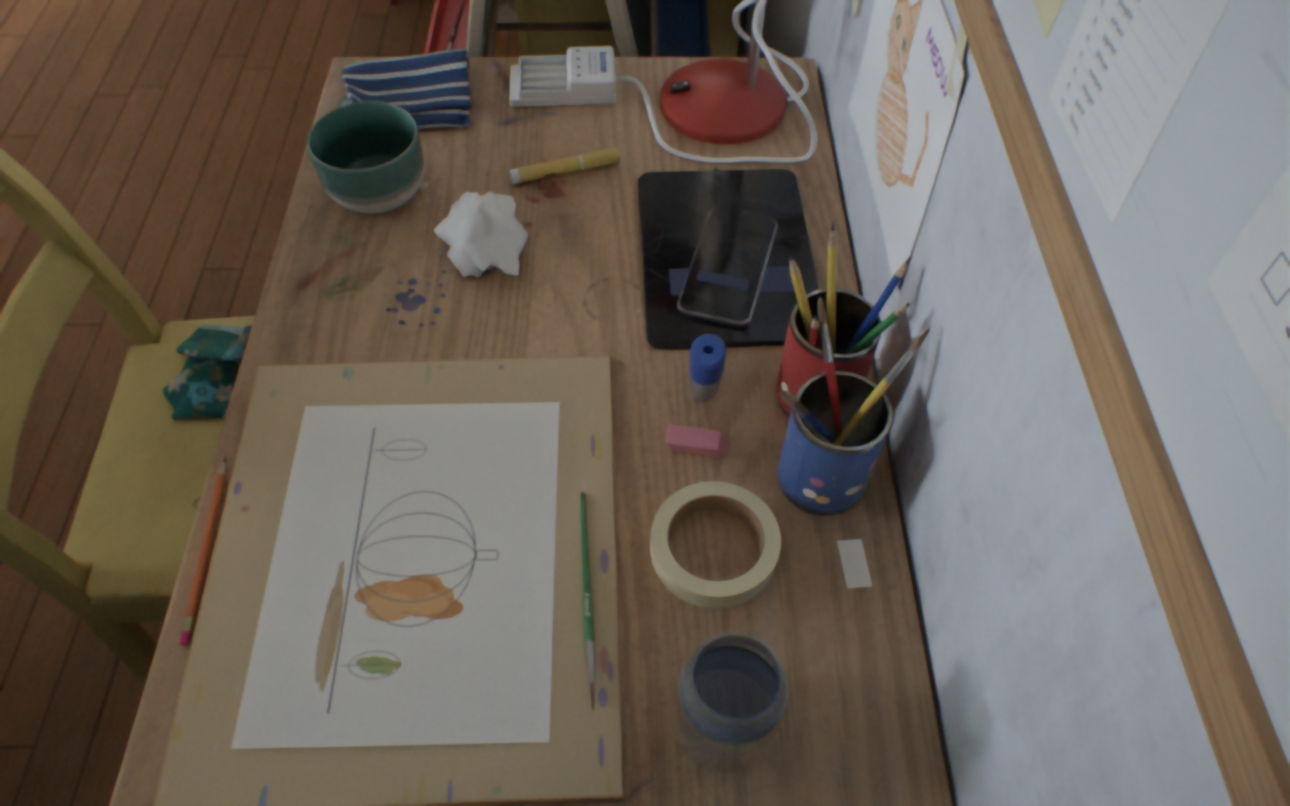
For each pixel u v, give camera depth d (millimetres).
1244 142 334
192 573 756
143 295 1904
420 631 720
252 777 658
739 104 1069
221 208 2051
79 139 2177
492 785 657
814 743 685
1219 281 347
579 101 1095
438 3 1633
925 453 740
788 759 678
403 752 669
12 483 1651
